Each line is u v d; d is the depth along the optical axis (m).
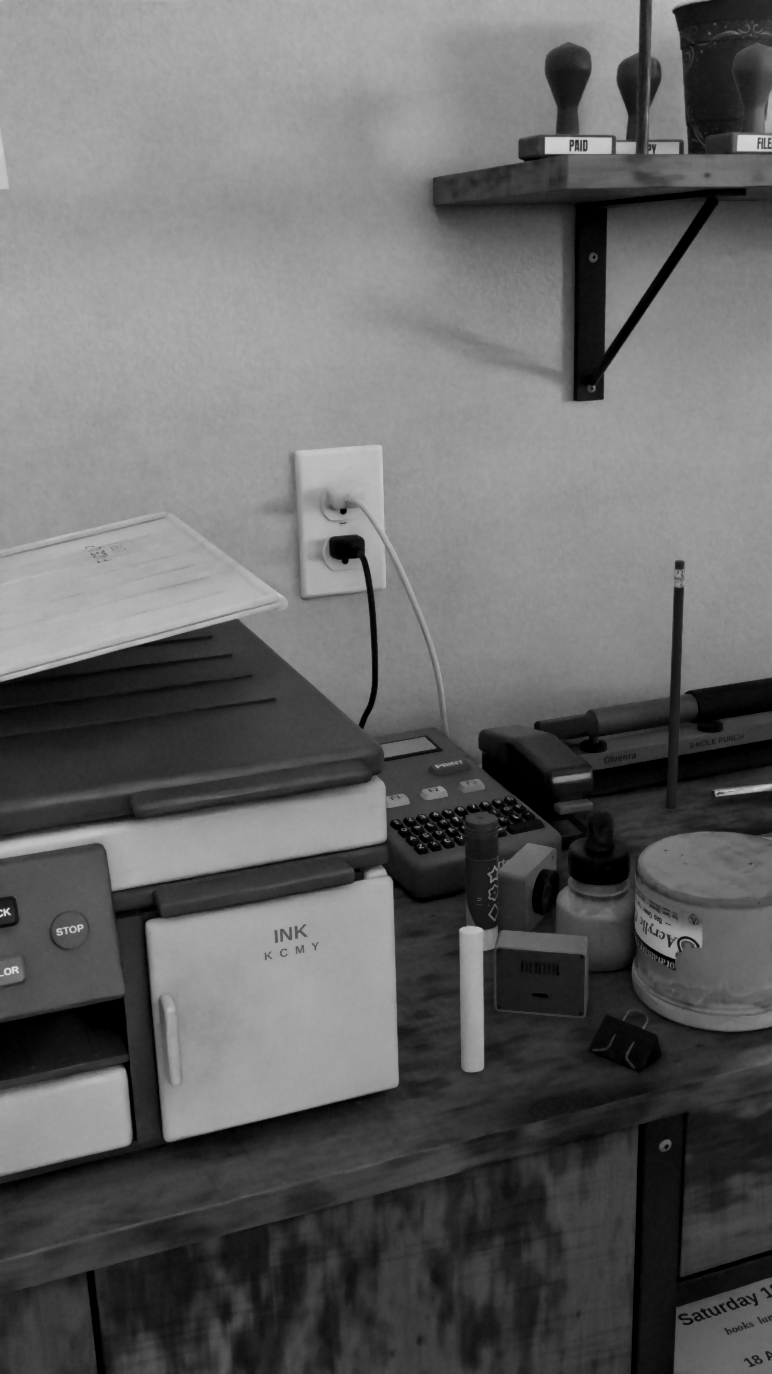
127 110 0.926
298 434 1.027
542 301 1.067
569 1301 0.733
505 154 1.026
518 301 1.060
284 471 1.031
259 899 0.607
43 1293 0.619
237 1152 0.648
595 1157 0.712
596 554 1.144
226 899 0.601
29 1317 0.620
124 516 0.998
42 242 0.929
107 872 0.585
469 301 1.047
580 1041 0.731
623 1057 0.708
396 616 1.095
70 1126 0.617
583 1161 0.710
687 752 1.099
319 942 0.632
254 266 0.983
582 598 1.151
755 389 1.156
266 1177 0.629
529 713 1.163
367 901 0.635
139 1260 0.632
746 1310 0.918
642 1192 0.729
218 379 0.996
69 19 0.899
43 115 0.909
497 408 1.078
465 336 1.053
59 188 0.924
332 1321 0.681
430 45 0.985
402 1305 0.694
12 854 0.578
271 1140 0.656
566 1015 0.753
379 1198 0.671
